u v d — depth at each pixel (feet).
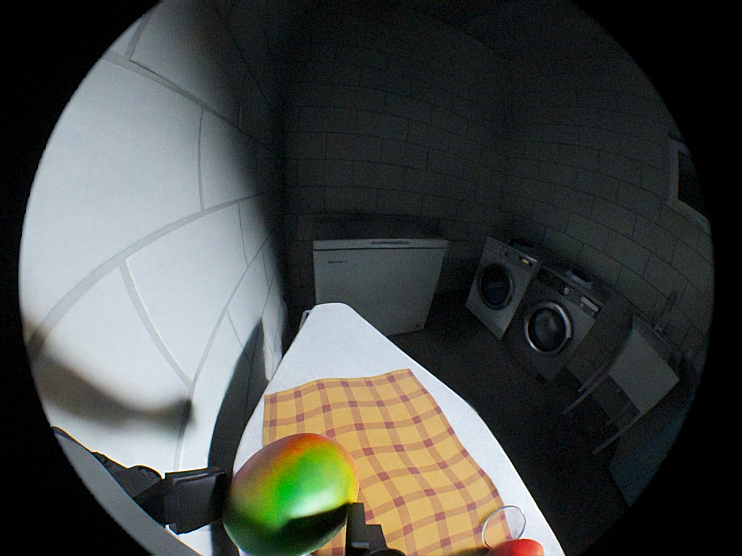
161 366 0.468
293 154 4.022
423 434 0.698
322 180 4.563
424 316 5.147
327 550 0.210
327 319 1.409
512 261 4.578
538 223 4.835
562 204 3.778
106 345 0.202
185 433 0.452
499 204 6.360
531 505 0.237
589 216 2.942
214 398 0.824
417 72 3.407
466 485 0.444
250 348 1.697
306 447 0.227
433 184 5.367
